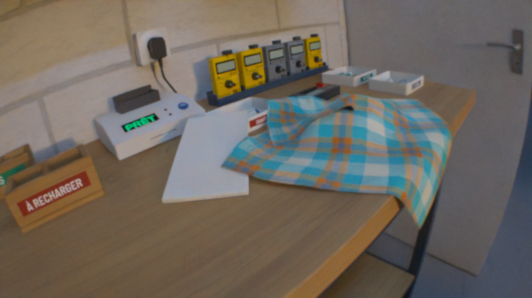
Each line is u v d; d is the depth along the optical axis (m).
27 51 0.486
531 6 0.551
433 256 1.241
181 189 0.375
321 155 0.425
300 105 0.611
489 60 0.769
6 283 0.227
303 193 0.351
